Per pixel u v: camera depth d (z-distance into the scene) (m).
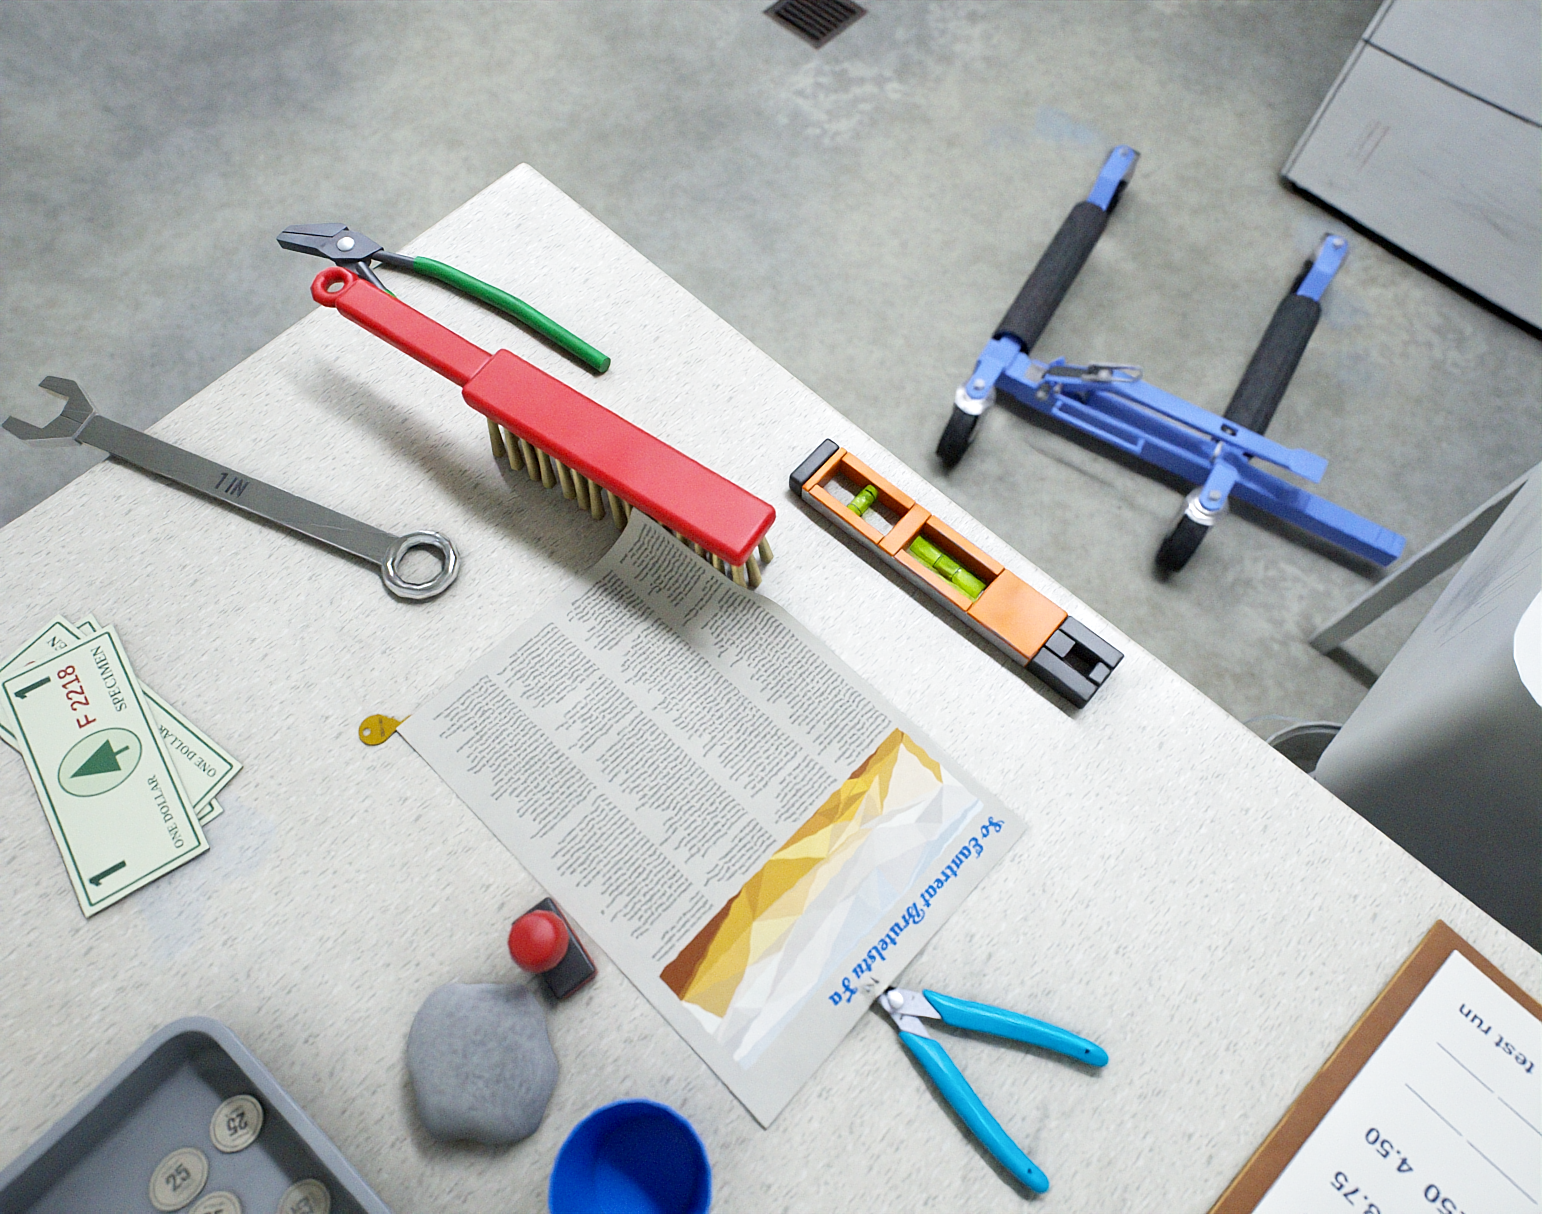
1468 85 1.622
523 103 1.994
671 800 0.567
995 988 0.534
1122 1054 0.523
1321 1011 0.533
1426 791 0.815
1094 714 0.593
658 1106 0.455
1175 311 1.833
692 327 0.693
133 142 1.930
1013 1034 0.516
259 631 0.601
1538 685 0.649
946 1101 0.513
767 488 0.647
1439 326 1.833
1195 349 1.802
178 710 0.582
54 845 0.552
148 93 1.977
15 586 0.609
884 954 0.535
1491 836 0.797
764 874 0.552
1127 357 1.793
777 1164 0.500
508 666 0.596
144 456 0.637
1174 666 1.571
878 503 0.644
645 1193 0.490
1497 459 1.727
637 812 0.564
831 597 0.618
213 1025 0.487
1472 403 1.770
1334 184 1.865
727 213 1.900
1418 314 1.842
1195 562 1.641
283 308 1.794
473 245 0.716
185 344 1.760
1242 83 2.056
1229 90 2.048
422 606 0.610
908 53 2.070
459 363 0.593
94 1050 0.514
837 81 2.035
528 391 0.586
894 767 0.577
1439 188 1.746
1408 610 1.616
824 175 1.940
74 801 0.557
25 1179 0.470
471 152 1.943
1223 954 0.543
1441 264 1.831
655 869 0.552
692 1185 0.492
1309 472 1.517
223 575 0.615
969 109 2.013
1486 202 1.713
